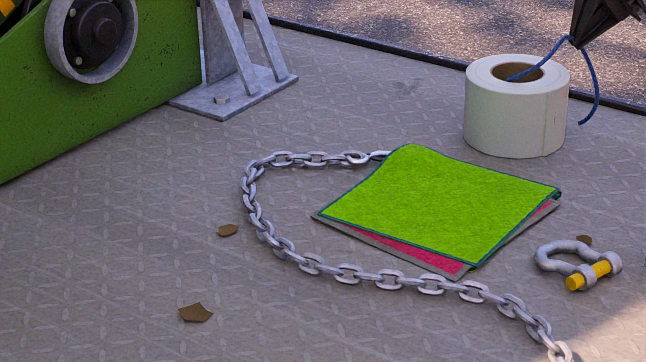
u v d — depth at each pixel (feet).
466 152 5.497
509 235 4.734
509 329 4.203
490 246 4.660
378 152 5.422
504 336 4.166
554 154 5.457
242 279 4.547
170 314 4.341
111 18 5.362
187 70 6.092
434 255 4.623
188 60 6.076
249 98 6.047
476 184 5.135
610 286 4.439
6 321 4.321
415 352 4.093
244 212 5.027
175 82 6.038
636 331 4.171
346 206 4.984
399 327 4.232
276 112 5.959
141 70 5.798
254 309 4.358
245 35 6.975
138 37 5.714
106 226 4.945
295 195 5.154
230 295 4.447
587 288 4.372
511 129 5.354
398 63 6.518
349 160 5.340
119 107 5.739
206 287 4.501
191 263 4.662
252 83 6.060
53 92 5.343
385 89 6.193
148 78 5.857
